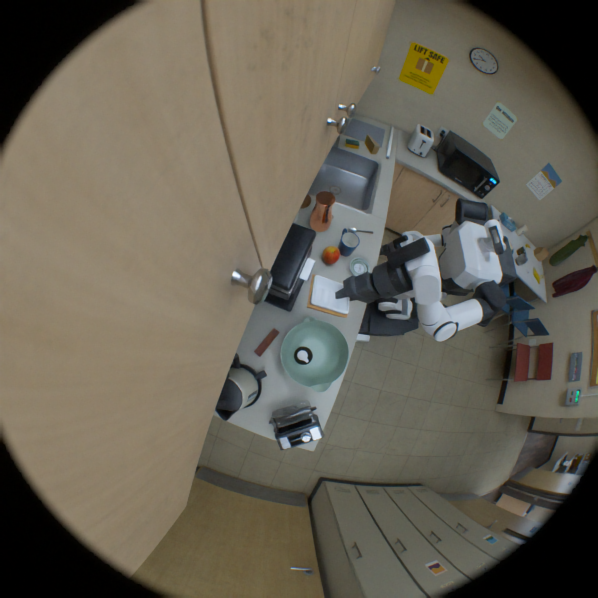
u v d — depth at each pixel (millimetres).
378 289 471
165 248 80
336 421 1537
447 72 603
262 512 921
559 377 772
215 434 1430
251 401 671
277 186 193
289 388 761
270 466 1380
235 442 1426
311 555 511
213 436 1422
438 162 1247
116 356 63
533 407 981
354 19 90
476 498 989
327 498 1021
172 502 130
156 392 100
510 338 1792
